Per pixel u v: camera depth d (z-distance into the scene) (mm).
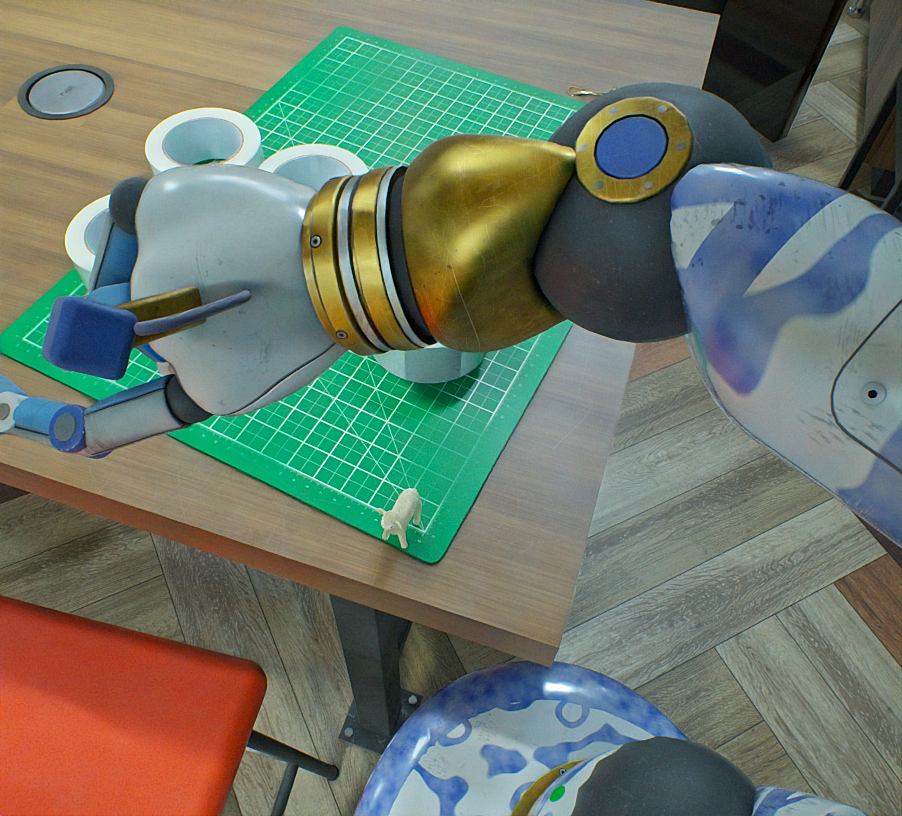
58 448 288
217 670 811
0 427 301
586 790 428
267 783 1359
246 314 246
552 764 610
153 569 1571
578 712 635
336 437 648
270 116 883
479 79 933
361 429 653
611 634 1521
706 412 1819
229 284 243
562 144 217
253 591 1551
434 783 602
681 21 1021
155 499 615
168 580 1559
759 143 220
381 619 942
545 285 234
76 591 1542
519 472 637
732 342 193
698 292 197
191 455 638
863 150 1889
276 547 595
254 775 1365
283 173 769
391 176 242
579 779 521
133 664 812
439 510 613
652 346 1925
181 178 251
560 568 592
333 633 1508
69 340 188
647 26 1012
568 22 1012
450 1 1033
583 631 1523
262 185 256
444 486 625
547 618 570
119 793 745
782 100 2205
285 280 246
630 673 1480
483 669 667
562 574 589
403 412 664
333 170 781
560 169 209
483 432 654
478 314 237
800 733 1427
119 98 899
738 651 1508
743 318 190
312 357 266
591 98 922
